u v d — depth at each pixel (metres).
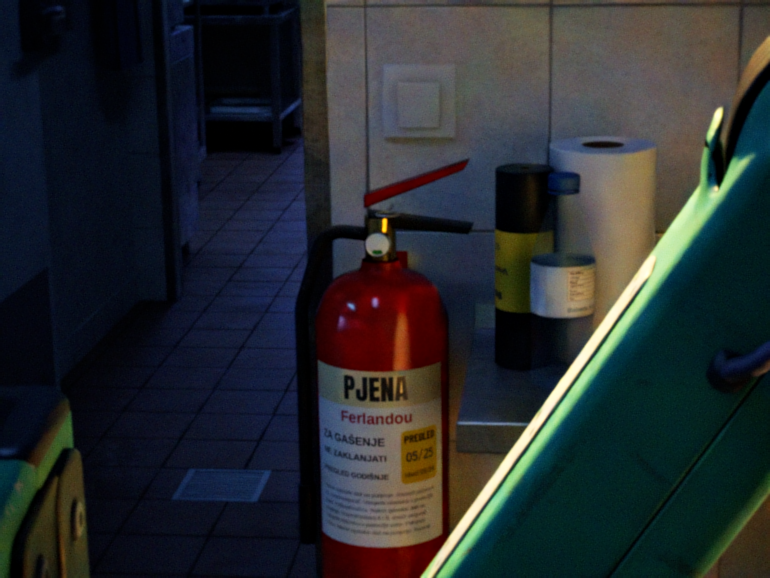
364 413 1.732
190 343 5.027
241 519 3.660
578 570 0.443
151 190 5.422
